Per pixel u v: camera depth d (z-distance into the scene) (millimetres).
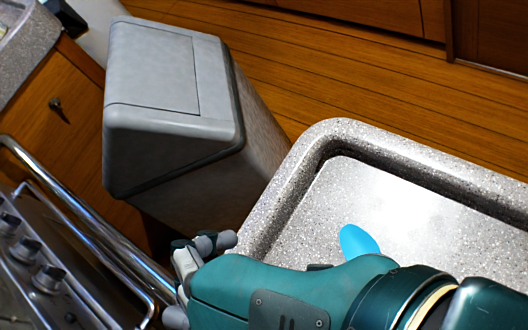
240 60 1966
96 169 1261
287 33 1934
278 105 1750
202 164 943
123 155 868
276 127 1361
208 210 1146
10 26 1012
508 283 347
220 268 203
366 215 427
